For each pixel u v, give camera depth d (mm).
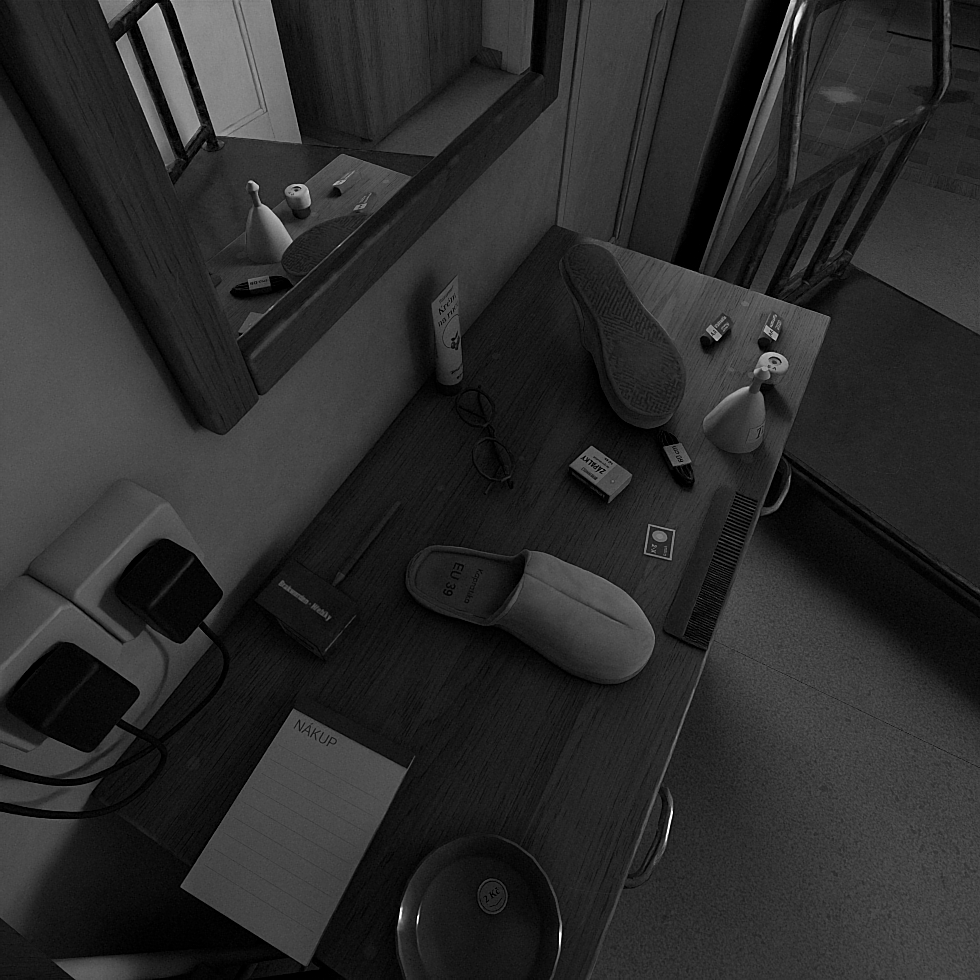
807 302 1579
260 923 444
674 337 778
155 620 377
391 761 502
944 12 1183
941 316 1560
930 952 1107
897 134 1253
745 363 756
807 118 2635
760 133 1636
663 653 562
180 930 755
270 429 509
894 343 1505
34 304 304
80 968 404
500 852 462
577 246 729
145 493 389
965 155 2500
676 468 660
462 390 693
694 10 1465
